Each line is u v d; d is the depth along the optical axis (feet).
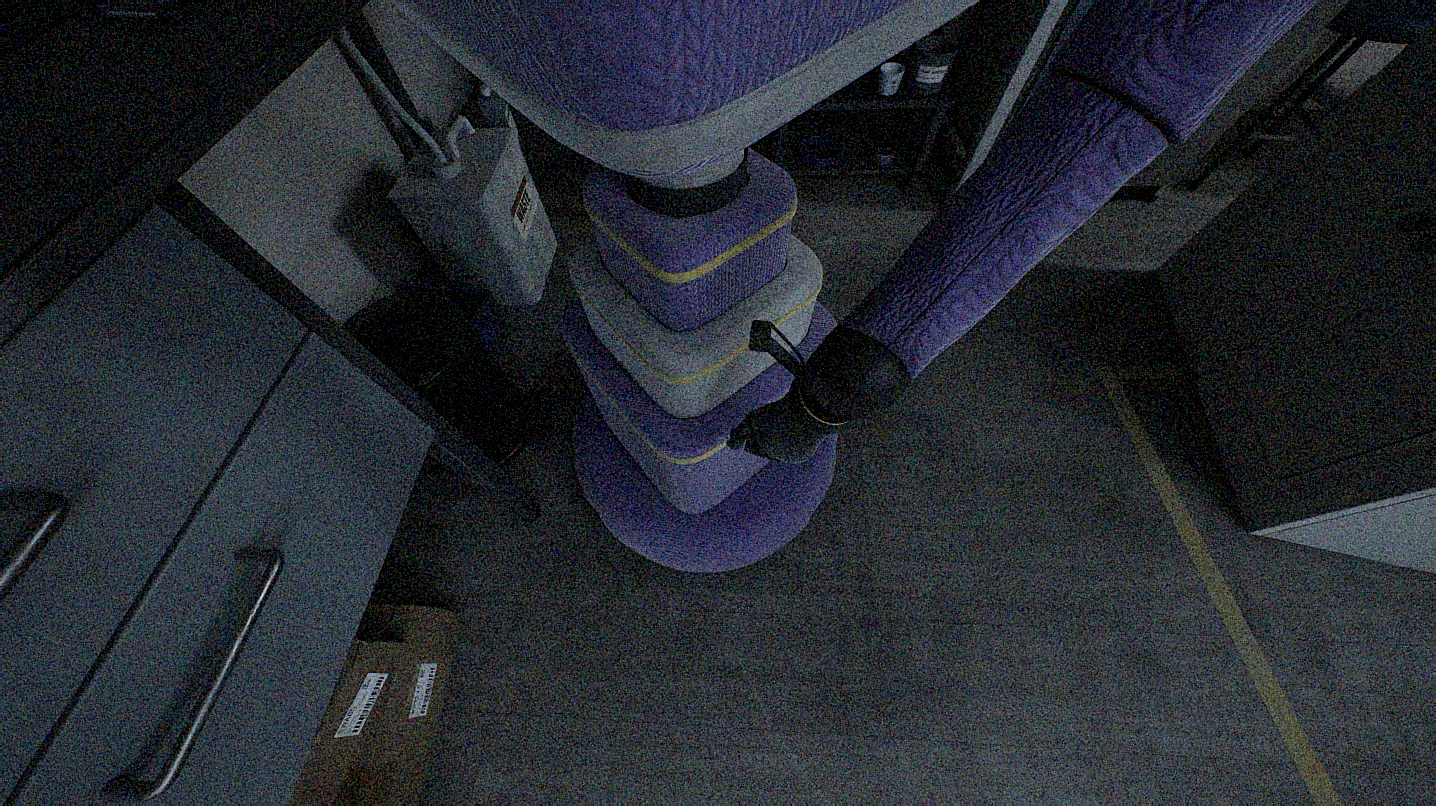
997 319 4.028
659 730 2.574
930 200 4.929
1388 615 2.721
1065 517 3.101
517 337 4.150
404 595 3.013
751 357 1.869
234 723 1.153
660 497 2.686
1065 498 3.169
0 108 0.865
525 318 4.268
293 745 1.314
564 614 2.912
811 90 0.717
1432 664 2.586
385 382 1.761
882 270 4.404
